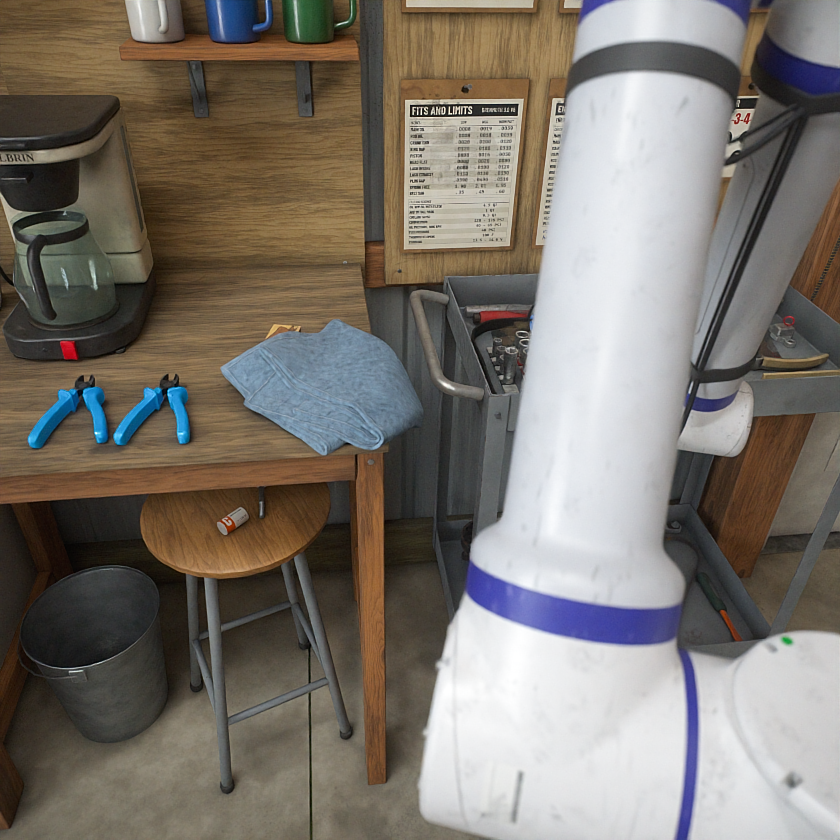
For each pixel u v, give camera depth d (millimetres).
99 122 1065
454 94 1324
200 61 1252
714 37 490
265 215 1418
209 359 1172
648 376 496
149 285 1307
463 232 1473
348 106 1325
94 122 1049
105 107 1118
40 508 1676
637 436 498
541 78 1337
